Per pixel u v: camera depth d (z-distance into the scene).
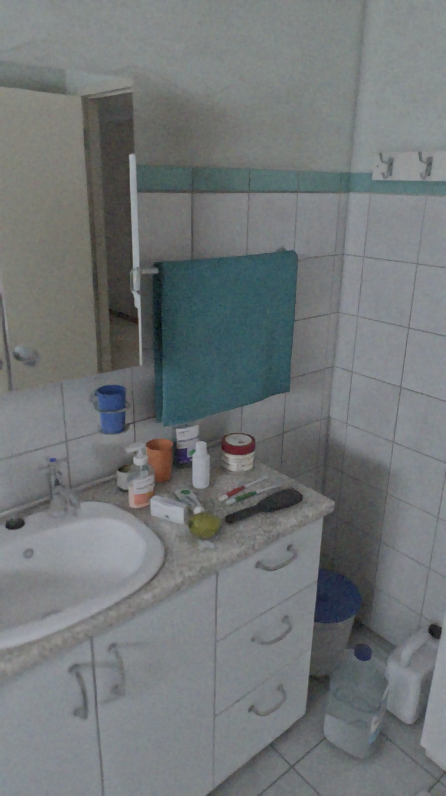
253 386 1.703
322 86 1.694
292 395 1.991
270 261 1.614
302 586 1.545
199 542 1.302
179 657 1.293
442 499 1.864
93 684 1.144
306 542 1.497
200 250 1.564
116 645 1.150
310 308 1.924
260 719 1.596
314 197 1.790
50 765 1.129
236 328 1.601
